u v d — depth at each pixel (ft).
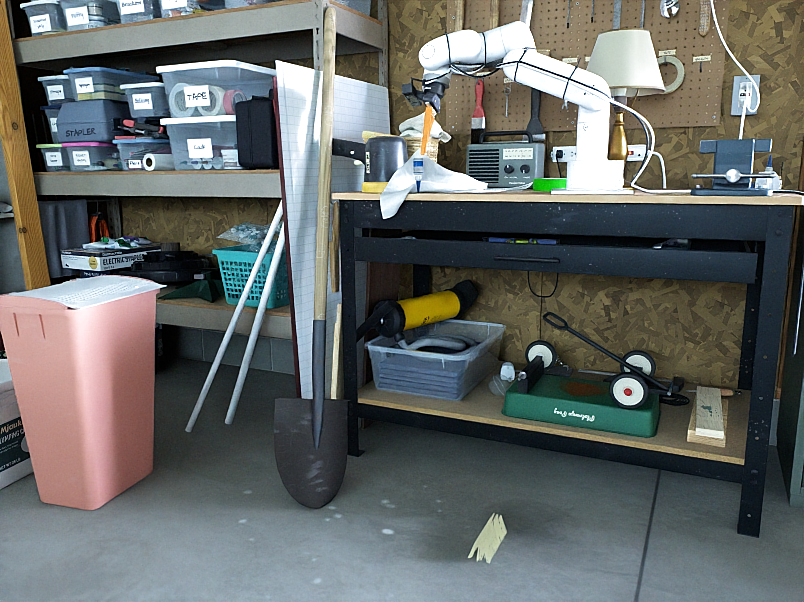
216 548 5.254
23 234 8.782
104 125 8.449
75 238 9.951
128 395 6.102
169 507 5.905
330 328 7.056
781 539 5.313
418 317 7.352
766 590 4.673
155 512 5.818
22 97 10.092
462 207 5.933
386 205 6.042
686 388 6.990
